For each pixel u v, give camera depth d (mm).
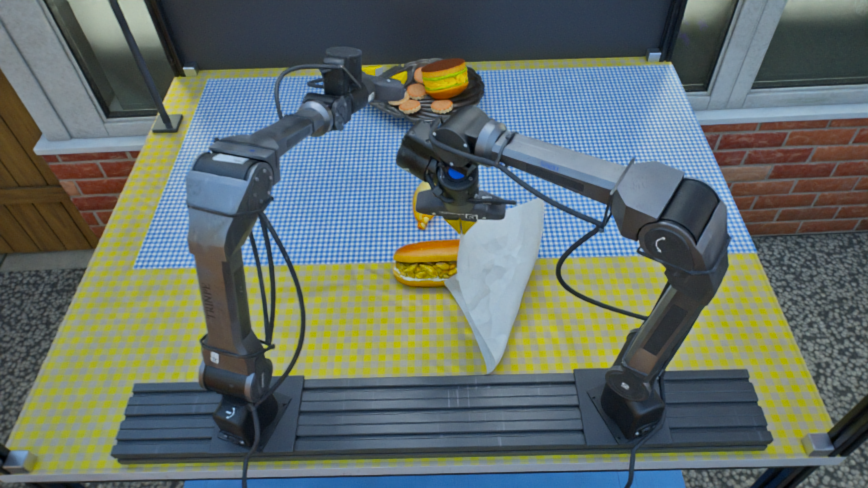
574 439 933
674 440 927
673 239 627
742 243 1223
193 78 1650
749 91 1949
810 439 937
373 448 933
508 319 1050
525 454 953
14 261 2446
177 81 1643
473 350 1084
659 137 1438
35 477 971
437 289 1173
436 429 949
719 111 1983
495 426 950
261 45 1619
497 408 976
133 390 1008
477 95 1493
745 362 1054
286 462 964
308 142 1463
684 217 626
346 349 1093
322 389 1007
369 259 1224
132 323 1142
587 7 1549
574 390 985
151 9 1510
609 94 1550
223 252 739
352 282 1189
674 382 997
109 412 1027
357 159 1418
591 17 1569
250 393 842
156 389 1008
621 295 1151
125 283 1204
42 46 1736
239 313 801
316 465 959
